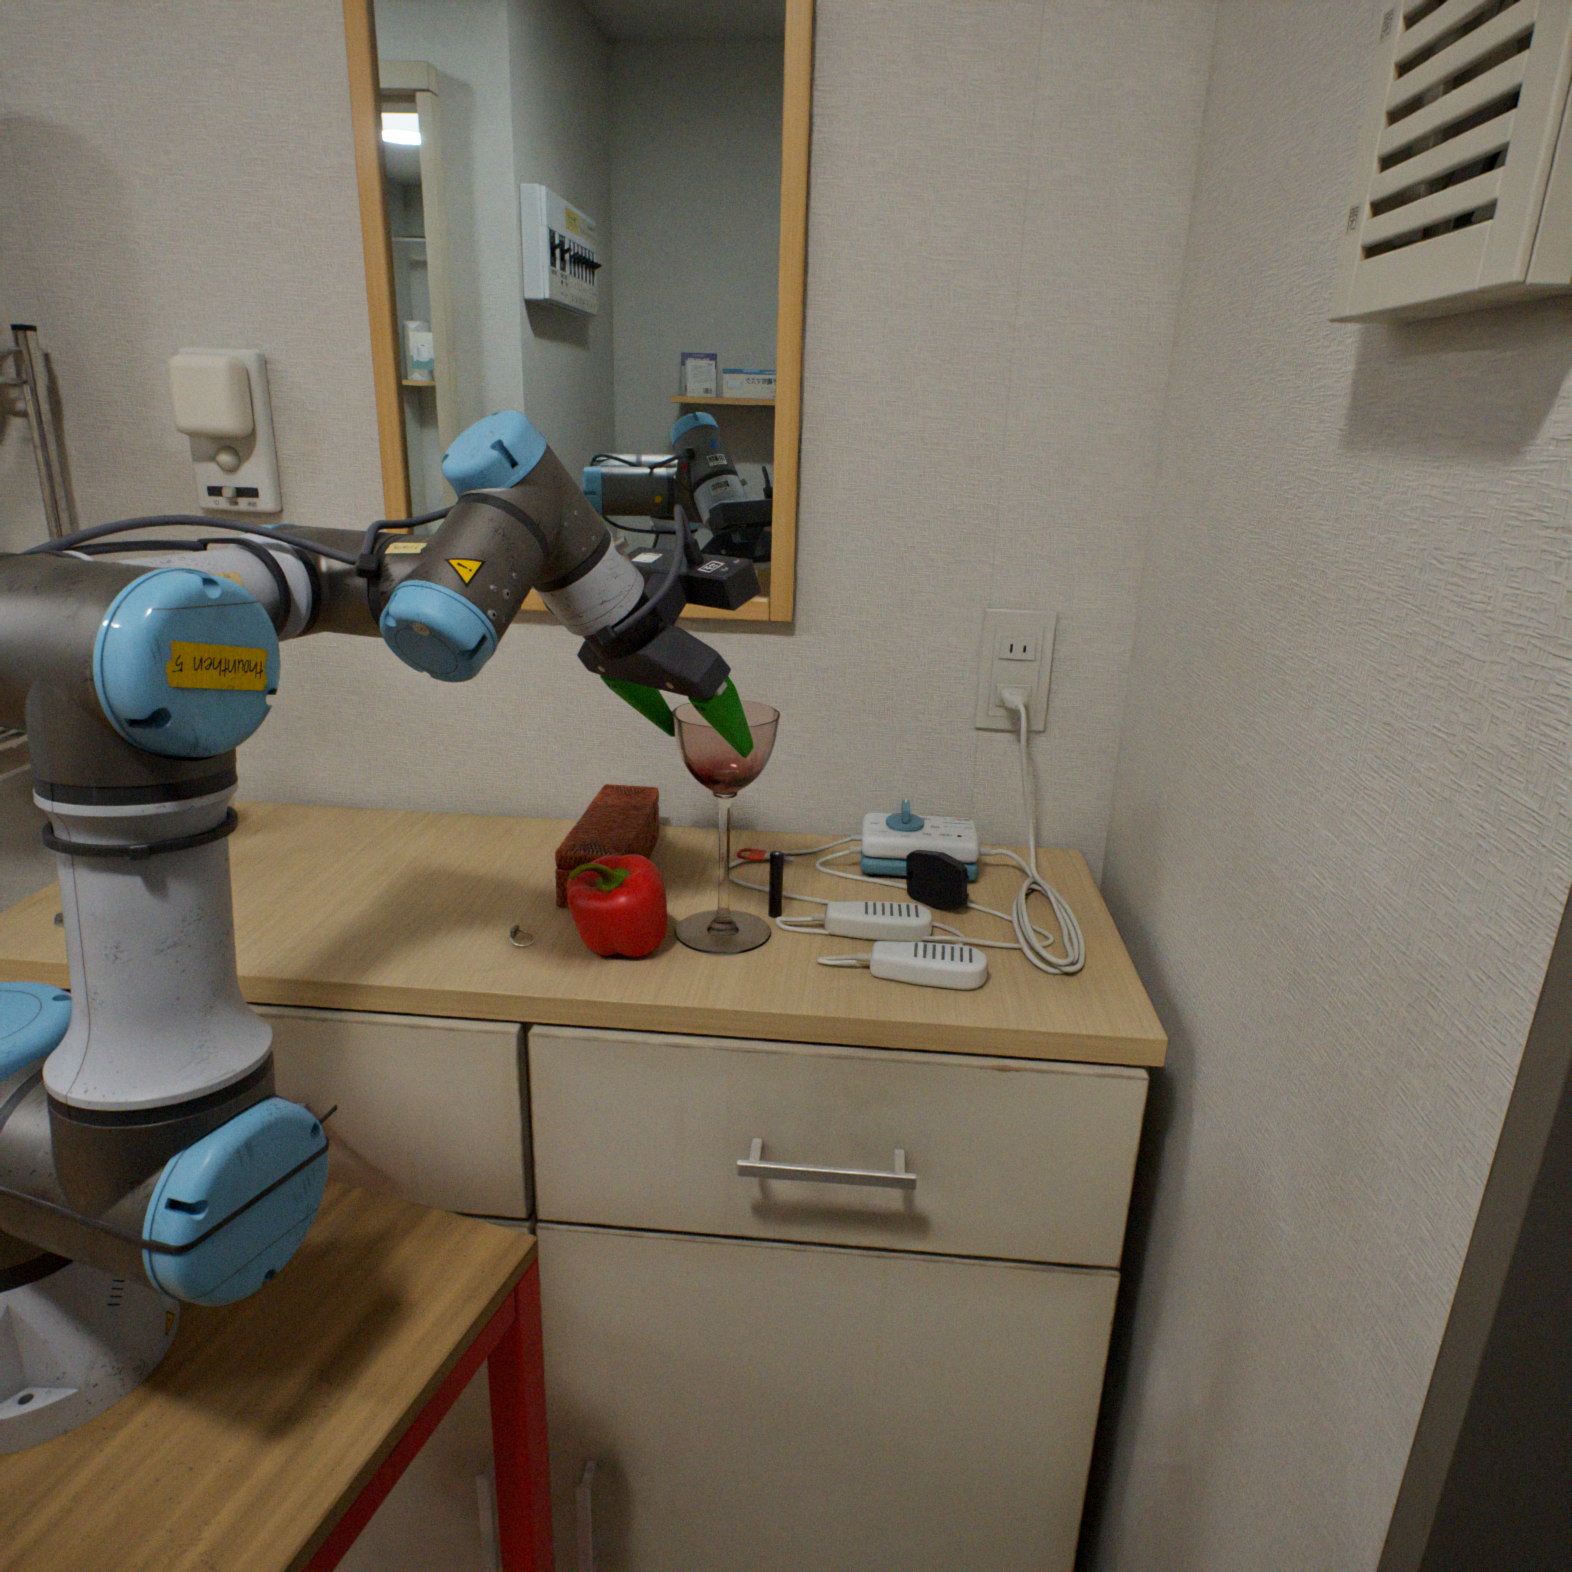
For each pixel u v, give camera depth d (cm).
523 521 64.1
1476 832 45.4
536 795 115.7
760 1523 94.3
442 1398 60.6
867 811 113.3
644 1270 86.7
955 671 107.9
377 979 82.1
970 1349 86.5
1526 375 43.6
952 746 110.3
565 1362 90.4
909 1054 79.6
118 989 45.2
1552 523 41.4
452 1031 81.2
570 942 88.7
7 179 100.7
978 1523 92.3
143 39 96.1
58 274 102.9
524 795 115.8
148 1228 45.4
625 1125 82.5
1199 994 79.8
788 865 105.1
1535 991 40.9
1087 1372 86.3
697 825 115.3
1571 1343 41.2
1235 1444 68.1
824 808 113.5
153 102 97.6
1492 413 45.9
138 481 108.6
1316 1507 56.6
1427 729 49.8
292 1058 83.1
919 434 101.2
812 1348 87.8
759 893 98.8
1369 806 55.0
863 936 90.2
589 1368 90.4
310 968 83.4
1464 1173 44.9
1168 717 91.8
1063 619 105.4
